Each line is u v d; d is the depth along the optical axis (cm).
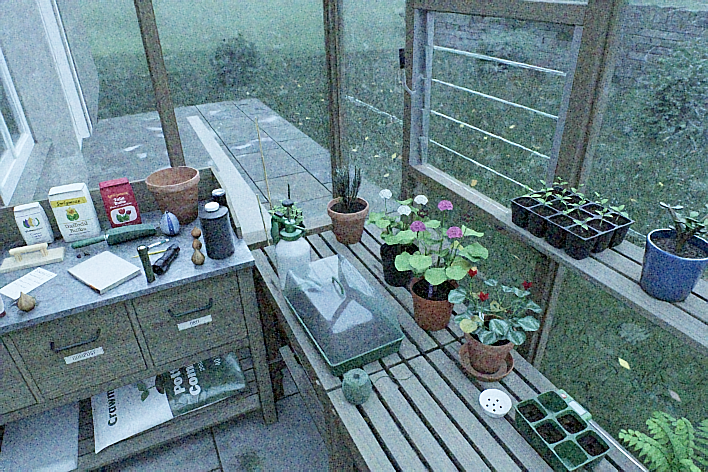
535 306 112.8
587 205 92.6
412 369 121.5
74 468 167.7
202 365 196.8
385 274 152.3
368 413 108.9
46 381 144.1
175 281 145.1
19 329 129.8
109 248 163.5
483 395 110.9
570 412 101.9
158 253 159.6
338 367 116.7
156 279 145.8
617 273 80.4
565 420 100.5
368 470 97.5
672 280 70.3
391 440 102.3
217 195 154.9
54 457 171.7
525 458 97.1
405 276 149.6
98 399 188.6
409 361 123.1
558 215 89.4
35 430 182.9
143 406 183.3
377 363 122.8
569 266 84.3
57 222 163.7
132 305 146.1
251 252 173.8
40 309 133.5
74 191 160.7
